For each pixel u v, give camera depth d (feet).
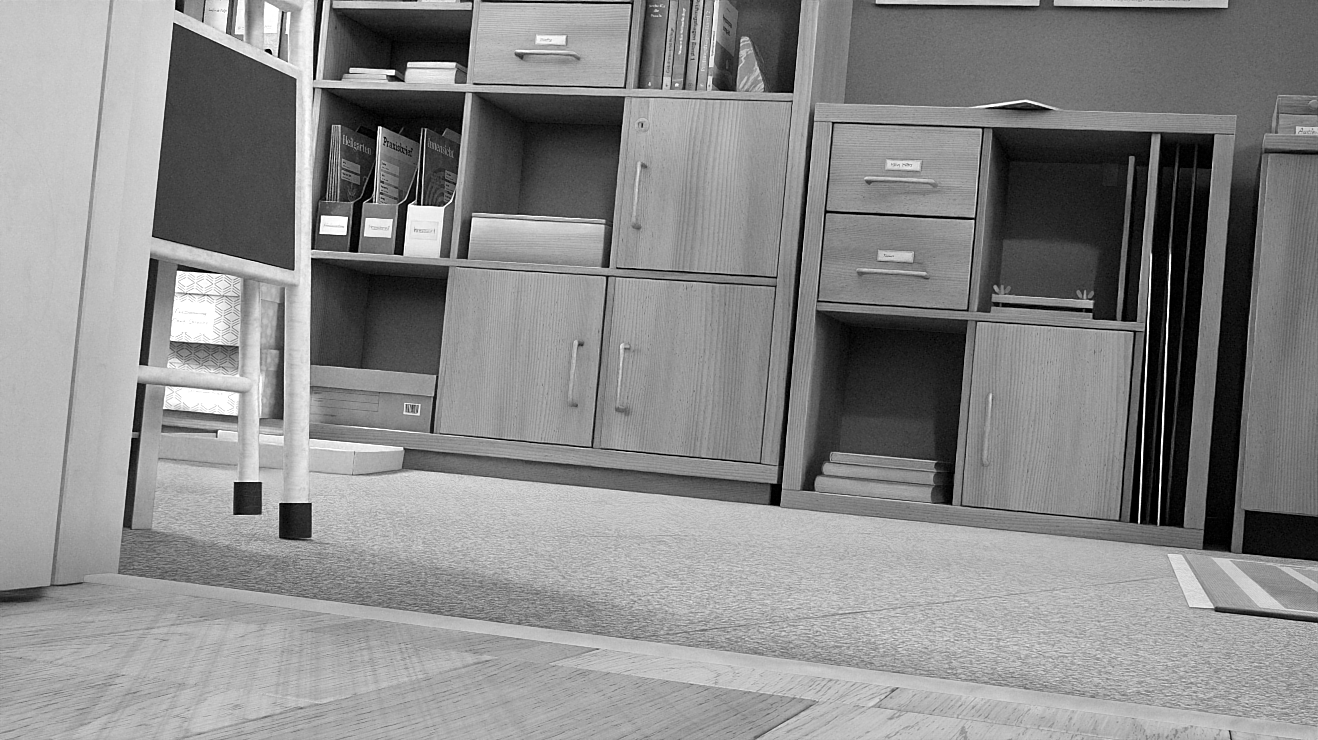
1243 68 11.640
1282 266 10.213
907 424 12.162
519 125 12.948
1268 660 3.906
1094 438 10.553
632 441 11.558
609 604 3.827
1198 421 10.369
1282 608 5.421
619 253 11.664
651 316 11.571
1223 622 4.895
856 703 2.644
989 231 11.150
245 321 4.832
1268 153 10.338
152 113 3.471
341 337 13.010
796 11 12.578
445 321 12.039
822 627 3.744
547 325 11.786
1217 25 11.706
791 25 12.582
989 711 2.689
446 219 12.192
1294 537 10.289
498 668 2.677
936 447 12.092
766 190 11.390
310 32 4.956
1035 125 10.757
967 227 10.857
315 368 12.345
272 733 1.985
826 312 11.240
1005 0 12.069
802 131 11.328
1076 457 10.578
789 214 11.321
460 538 5.519
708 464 11.381
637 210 11.645
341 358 13.035
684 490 11.521
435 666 2.634
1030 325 10.710
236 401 12.347
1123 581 6.428
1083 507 10.548
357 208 12.415
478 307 11.943
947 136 10.928
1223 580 6.757
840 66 12.147
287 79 4.803
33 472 2.951
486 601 3.654
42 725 1.915
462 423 11.927
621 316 11.633
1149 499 10.740
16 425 2.895
